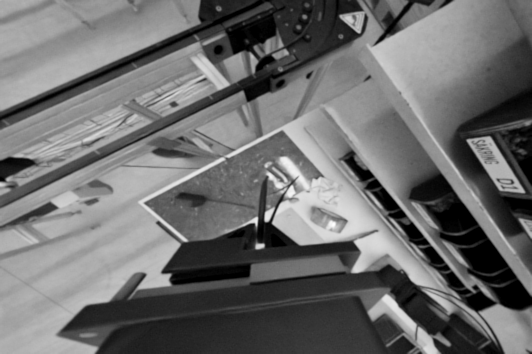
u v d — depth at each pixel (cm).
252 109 63.6
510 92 16.9
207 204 44.0
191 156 122.3
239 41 50.6
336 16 49.0
